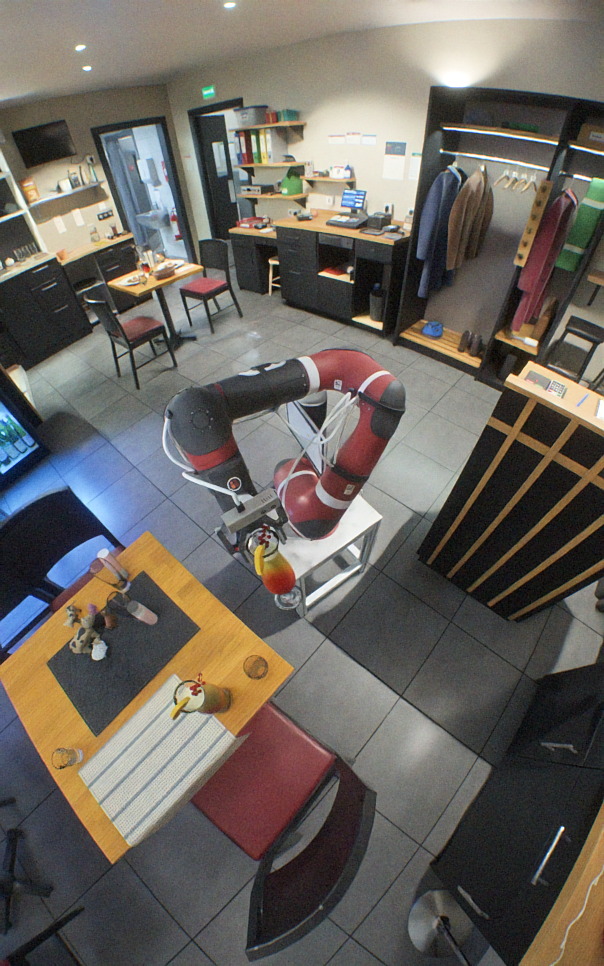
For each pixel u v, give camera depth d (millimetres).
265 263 3589
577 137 1345
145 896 994
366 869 1052
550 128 1438
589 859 506
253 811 868
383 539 1898
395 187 2387
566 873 543
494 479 1078
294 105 2263
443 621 1619
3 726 1362
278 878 676
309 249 2858
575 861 549
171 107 2884
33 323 3081
